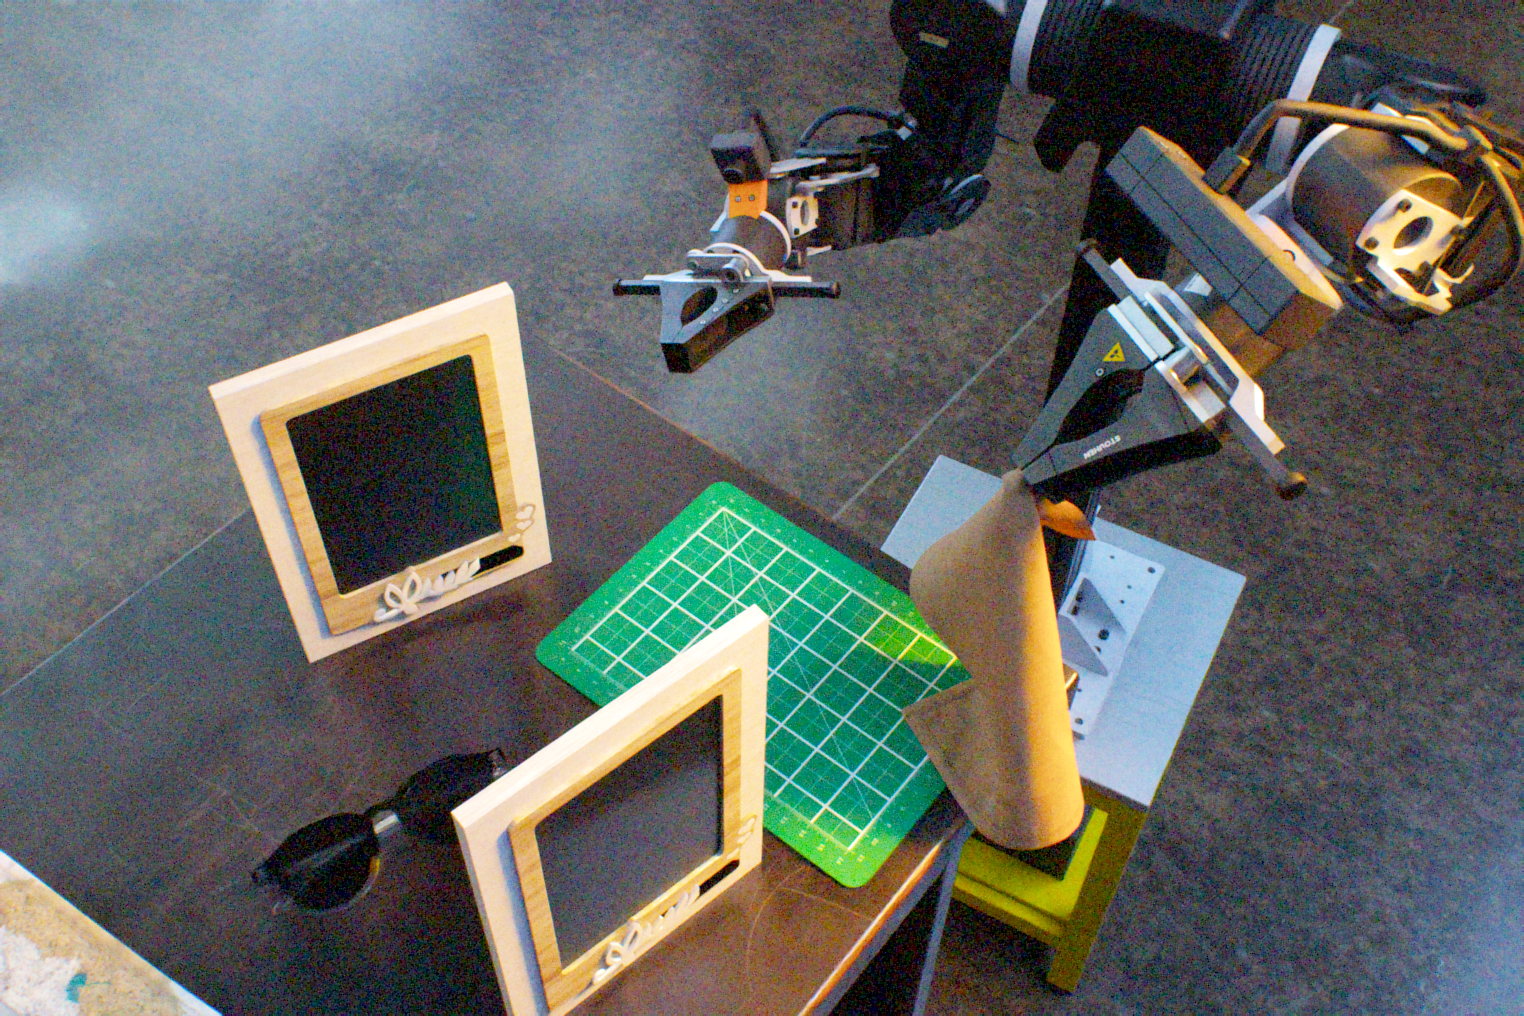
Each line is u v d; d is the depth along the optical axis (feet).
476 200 9.289
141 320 8.622
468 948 2.668
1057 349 4.374
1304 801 6.758
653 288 3.845
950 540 2.713
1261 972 6.266
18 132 9.681
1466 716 7.037
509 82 10.037
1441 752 6.917
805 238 4.039
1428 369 8.432
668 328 3.606
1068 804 2.727
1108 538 5.703
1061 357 4.387
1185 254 2.203
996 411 8.218
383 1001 2.608
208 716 2.959
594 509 3.287
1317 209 2.299
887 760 2.898
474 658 3.046
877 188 4.241
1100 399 2.463
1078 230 9.144
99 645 3.061
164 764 2.893
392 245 9.029
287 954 2.659
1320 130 3.527
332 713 2.965
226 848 2.785
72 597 7.418
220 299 8.733
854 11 10.568
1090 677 5.278
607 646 3.057
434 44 10.299
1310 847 6.619
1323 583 7.509
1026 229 9.148
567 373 3.541
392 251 8.996
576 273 8.885
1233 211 2.202
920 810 2.832
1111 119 3.680
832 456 8.011
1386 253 2.263
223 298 8.738
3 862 2.749
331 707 2.973
